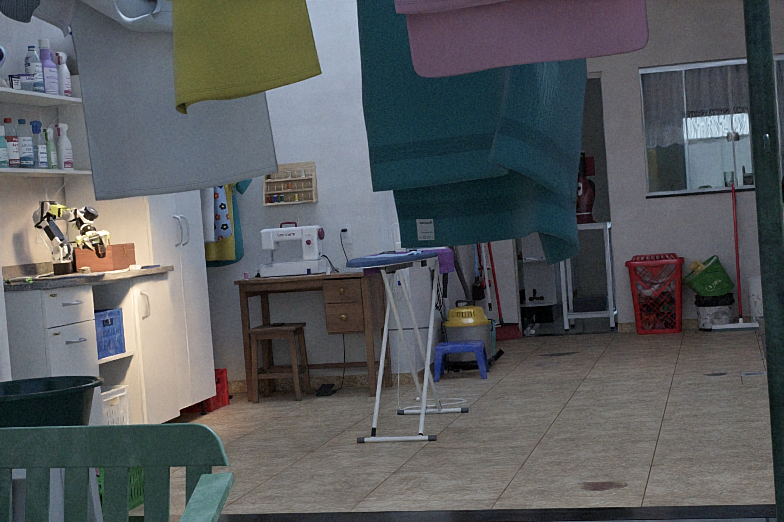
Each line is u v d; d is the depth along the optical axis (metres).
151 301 6.613
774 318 2.396
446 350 8.234
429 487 5.072
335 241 8.251
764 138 2.331
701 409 6.415
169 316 6.814
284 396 8.092
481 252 10.361
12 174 6.293
